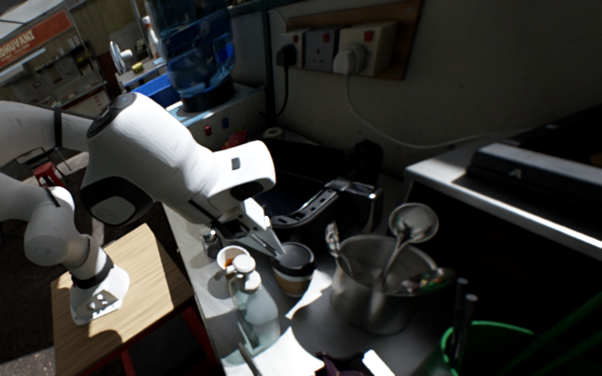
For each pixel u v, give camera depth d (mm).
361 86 516
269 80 812
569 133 240
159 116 228
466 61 348
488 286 322
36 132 350
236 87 970
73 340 684
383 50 423
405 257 320
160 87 1474
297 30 598
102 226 2297
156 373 941
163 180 245
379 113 503
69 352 661
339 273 332
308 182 587
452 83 372
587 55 258
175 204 271
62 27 3889
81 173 3582
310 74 638
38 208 558
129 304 697
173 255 1665
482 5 313
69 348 670
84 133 362
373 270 373
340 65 467
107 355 621
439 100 397
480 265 321
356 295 317
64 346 682
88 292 679
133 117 217
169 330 1046
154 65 1545
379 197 368
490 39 318
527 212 225
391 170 530
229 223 309
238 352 398
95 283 664
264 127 929
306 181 592
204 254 573
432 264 285
